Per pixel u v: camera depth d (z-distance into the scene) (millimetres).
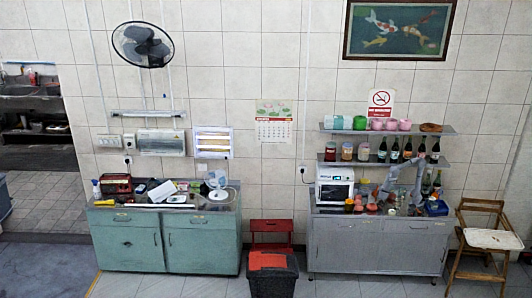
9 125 6970
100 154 4135
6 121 7302
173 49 3367
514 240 3630
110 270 4312
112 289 4095
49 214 5173
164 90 3794
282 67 3646
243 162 4097
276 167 4105
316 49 3559
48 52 3684
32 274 4272
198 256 4089
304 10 3418
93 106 3901
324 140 3946
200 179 4191
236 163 4106
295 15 3440
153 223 3930
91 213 3912
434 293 4051
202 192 4090
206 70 3690
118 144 4023
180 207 3869
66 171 6082
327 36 3504
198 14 3474
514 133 3821
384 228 3813
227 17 3473
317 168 3856
